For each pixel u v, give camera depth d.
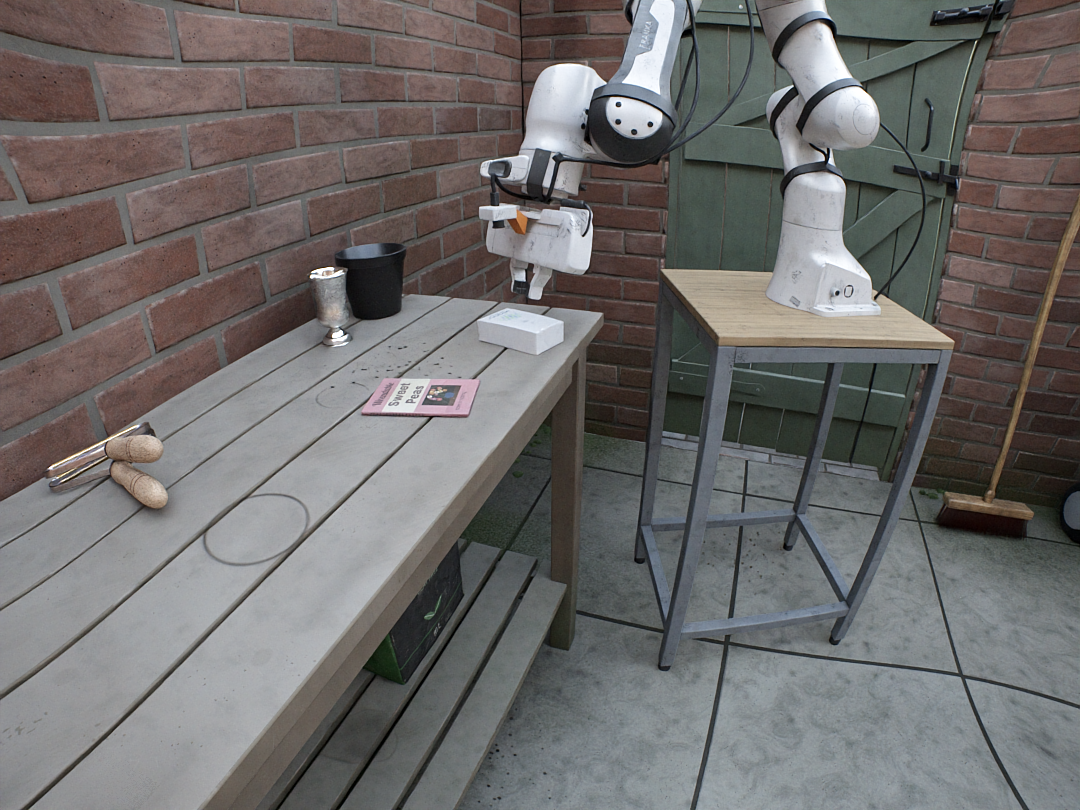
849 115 0.674
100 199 0.515
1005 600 1.147
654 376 1.192
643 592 1.339
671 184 1.553
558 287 1.826
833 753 0.875
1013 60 1.054
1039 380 1.328
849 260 0.854
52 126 0.450
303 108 0.798
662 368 1.174
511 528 1.572
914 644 1.079
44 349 0.485
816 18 0.648
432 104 1.149
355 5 0.830
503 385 0.666
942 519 1.419
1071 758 0.830
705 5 1.251
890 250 1.383
